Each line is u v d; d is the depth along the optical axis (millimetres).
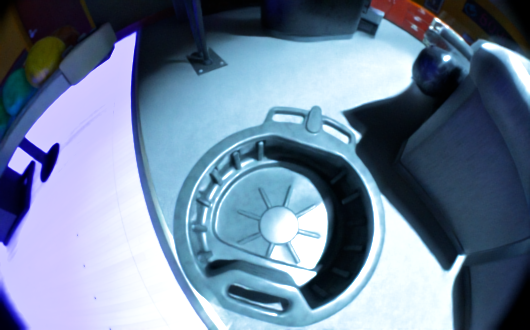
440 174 330
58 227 347
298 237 418
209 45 923
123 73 840
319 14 750
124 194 458
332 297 226
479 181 192
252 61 802
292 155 497
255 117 612
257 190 483
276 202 466
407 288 298
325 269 347
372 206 304
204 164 348
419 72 292
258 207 459
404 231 400
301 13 741
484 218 174
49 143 578
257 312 211
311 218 443
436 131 300
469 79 170
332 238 413
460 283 216
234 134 385
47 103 247
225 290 234
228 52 860
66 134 603
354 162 352
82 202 425
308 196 474
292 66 783
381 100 691
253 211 454
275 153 498
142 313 273
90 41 283
